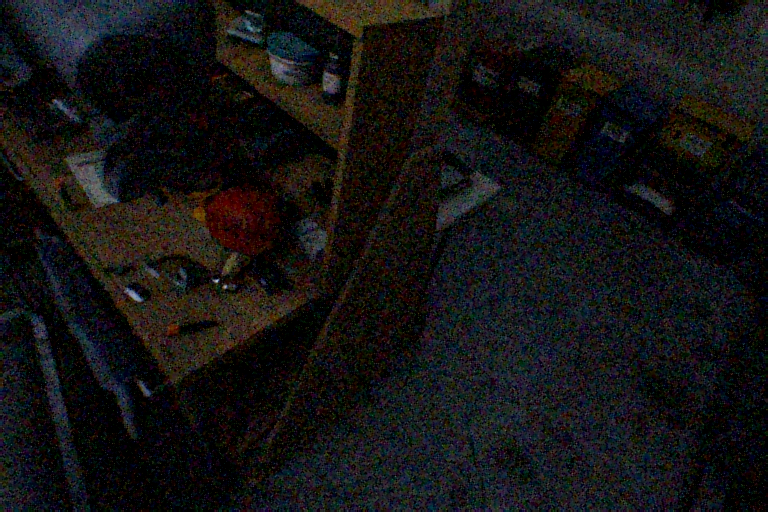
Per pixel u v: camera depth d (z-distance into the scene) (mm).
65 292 834
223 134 633
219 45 802
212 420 961
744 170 2532
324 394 1311
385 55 581
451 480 1514
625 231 2848
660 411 1902
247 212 784
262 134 928
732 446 1575
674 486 1670
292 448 1431
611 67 3095
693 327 2329
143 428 905
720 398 1875
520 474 1579
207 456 1131
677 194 3158
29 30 407
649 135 3115
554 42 3286
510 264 2380
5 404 1393
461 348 1917
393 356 1684
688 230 2829
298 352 1473
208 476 1369
